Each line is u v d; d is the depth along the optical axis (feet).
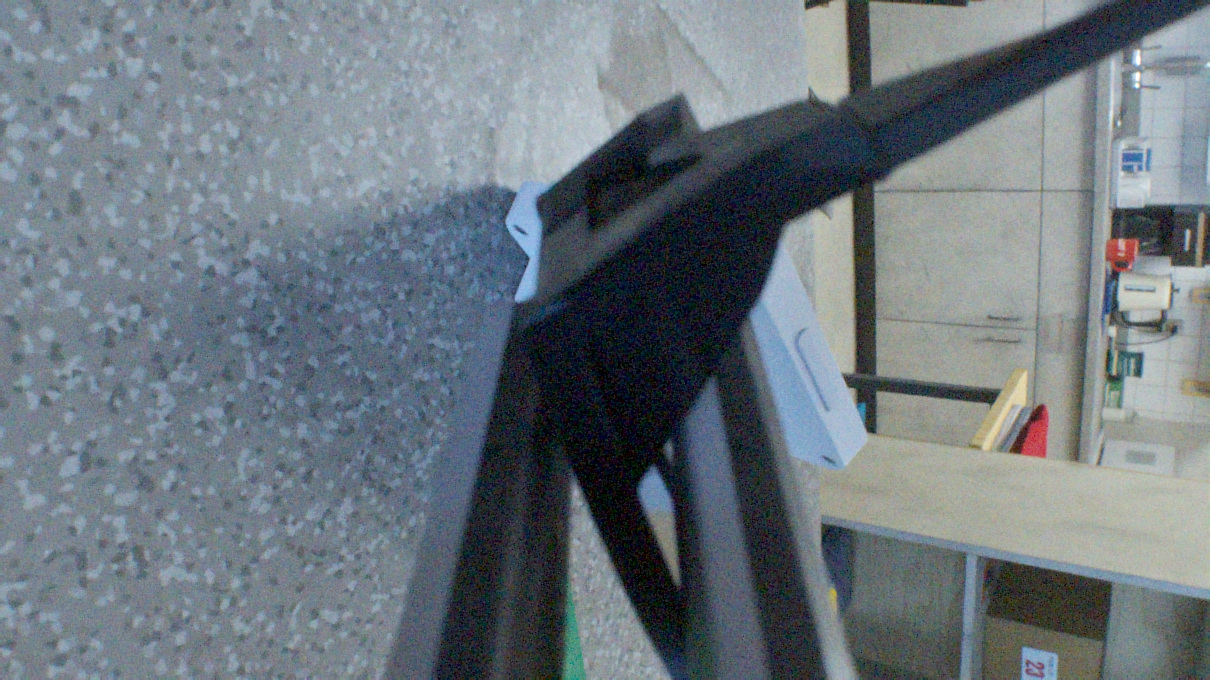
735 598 0.184
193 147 0.569
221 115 0.583
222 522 0.610
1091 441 9.484
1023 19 8.750
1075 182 8.899
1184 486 4.758
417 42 0.726
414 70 0.726
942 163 9.671
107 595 0.541
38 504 0.502
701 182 0.207
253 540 0.633
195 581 0.595
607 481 0.240
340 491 0.698
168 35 0.545
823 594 0.190
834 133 0.198
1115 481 4.918
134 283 0.543
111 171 0.524
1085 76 8.557
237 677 0.628
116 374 0.538
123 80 0.524
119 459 0.543
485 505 0.212
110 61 0.516
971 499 4.897
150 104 0.540
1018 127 9.085
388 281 0.724
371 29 0.684
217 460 0.603
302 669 0.678
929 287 10.157
